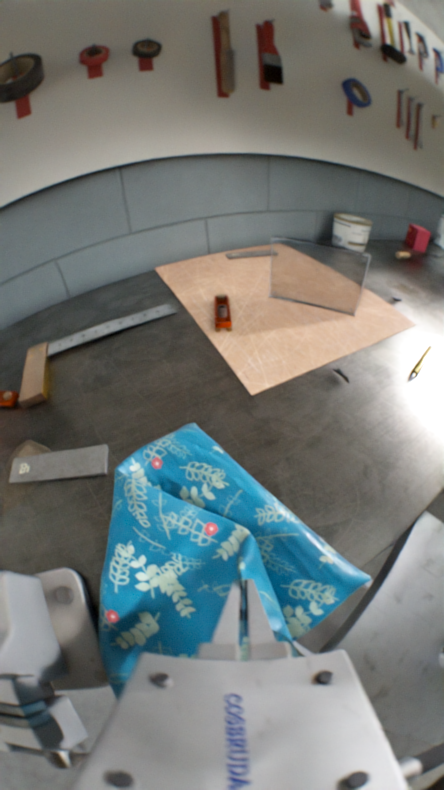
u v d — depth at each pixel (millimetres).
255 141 465
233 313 469
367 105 373
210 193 557
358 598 762
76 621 155
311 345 400
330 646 247
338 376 357
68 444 303
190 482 241
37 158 306
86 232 499
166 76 270
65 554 211
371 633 234
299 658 58
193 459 250
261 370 368
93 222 490
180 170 483
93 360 410
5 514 233
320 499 245
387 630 231
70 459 281
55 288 555
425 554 298
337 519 229
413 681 151
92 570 203
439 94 319
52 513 241
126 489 213
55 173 352
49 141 291
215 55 247
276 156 527
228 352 397
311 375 361
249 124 423
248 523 209
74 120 280
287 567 182
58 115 254
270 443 294
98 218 489
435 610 227
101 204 468
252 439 299
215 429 311
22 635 105
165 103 327
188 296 524
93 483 268
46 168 333
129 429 316
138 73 244
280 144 487
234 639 81
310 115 428
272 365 374
